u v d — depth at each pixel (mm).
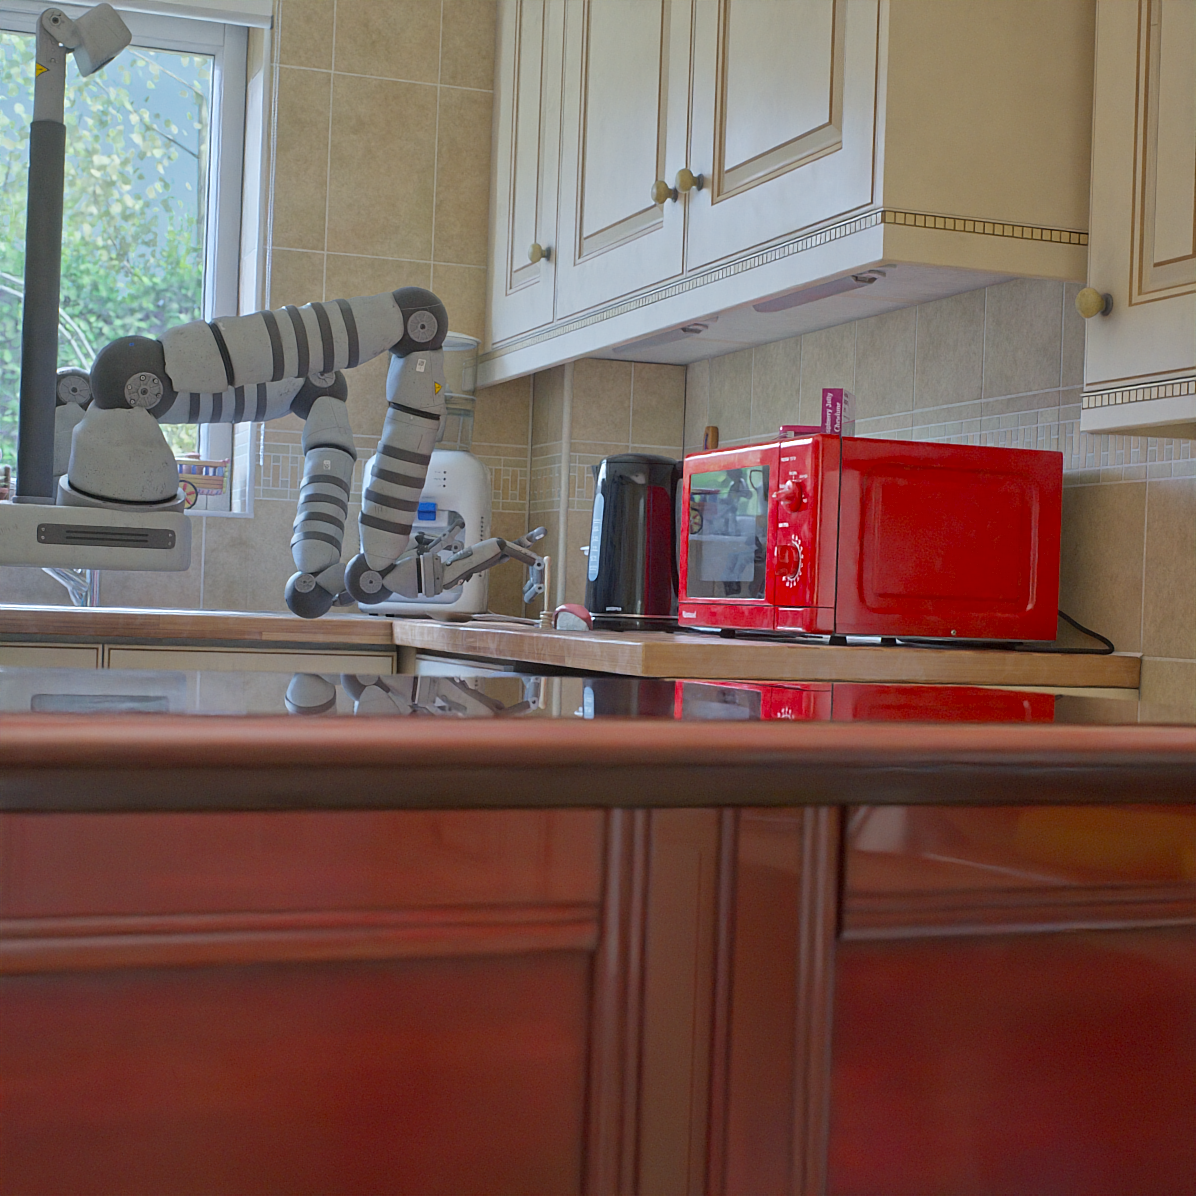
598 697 1002
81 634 3235
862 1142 901
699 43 2925
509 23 3827
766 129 2695
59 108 2885
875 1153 904
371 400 3994
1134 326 2264
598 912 836
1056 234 2453
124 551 2689
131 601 3839
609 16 3298
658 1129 849
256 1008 788
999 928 920
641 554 3034
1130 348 2270
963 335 2977
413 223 4018
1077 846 935
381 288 3998
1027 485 2607
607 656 2409
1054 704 1114
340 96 3965
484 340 4065
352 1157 804
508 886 820
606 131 3293
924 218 2393
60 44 2885
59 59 2885
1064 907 934
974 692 1249
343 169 3968
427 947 807
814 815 878
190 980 777
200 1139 779
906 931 899
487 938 816
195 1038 778
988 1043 928
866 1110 902
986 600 2587
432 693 981
